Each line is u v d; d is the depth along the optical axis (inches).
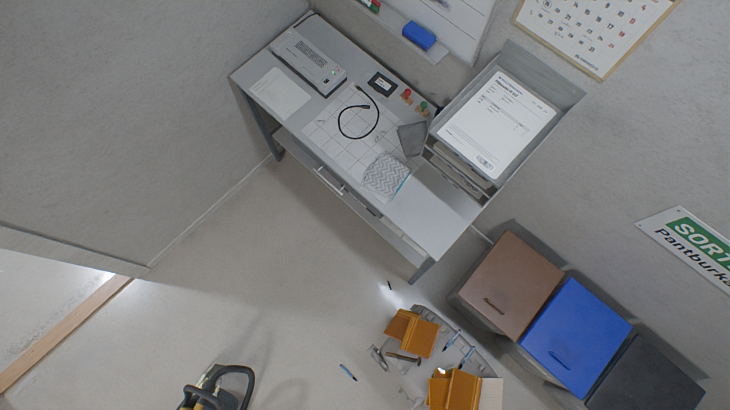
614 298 70.76
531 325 69.89
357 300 89.90
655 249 53.72
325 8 69.67
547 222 68.23
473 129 46.34
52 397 83.92
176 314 89.03
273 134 88.13
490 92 47.89
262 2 63.19
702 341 61.43
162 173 72.88
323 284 91.02
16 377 84.36
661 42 34.22
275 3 65.48
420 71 62.71
